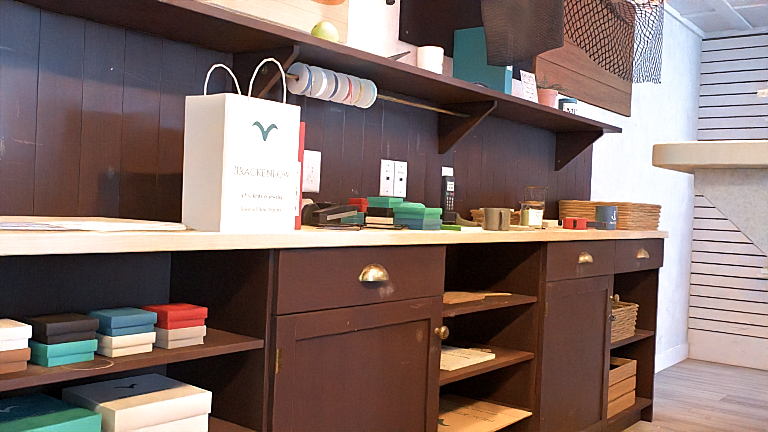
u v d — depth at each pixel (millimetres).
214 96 1403
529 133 3127
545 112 2704
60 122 1511
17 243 1067
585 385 2790
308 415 1599
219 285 1600
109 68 1591
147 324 1337
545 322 2479
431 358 1950
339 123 2180
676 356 4872
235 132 1393
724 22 4779
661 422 3461
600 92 3675
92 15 1520
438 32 2551
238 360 1557
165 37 1705
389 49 2362
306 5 2015
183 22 1547
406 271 1846
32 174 1470
